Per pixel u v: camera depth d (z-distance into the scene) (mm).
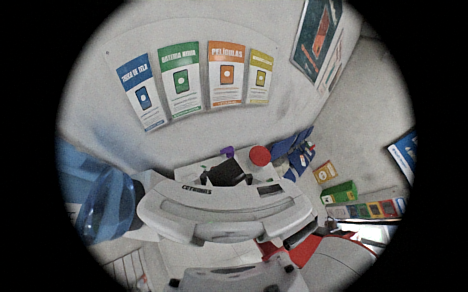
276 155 703
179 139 277
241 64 135
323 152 943
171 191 58
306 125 941
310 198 835
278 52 113
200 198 63
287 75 205
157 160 279
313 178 1117
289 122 567
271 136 613
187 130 268
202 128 297
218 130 344
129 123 87
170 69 76
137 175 157
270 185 88
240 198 69
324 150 914
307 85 270
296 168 855
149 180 173
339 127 505
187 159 399
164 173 390
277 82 234
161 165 321
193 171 403
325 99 545
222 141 414
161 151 261
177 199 51
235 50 96
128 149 122
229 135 401
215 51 87
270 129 520
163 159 301
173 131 235
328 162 812
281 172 733
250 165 464
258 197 69
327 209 502
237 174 122
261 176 423
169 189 60
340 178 487
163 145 247
